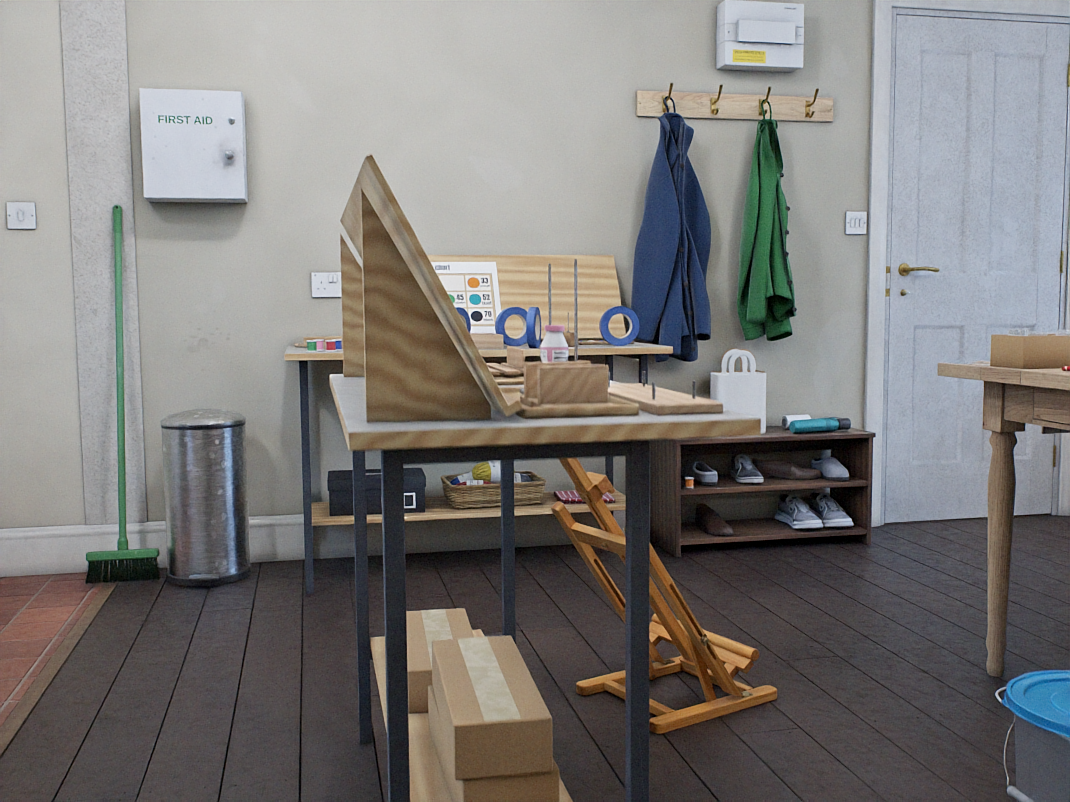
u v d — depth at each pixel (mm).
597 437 1256
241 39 3575
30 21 3434
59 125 3480
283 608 3160
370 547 3808
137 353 3590
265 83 3604
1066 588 3307
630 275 3939
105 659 2717
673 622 2394
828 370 4145
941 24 4116
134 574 3432
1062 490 4407
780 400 4114
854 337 4156
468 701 1436
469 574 3537
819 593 3274
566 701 2406
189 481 3380
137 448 3618
